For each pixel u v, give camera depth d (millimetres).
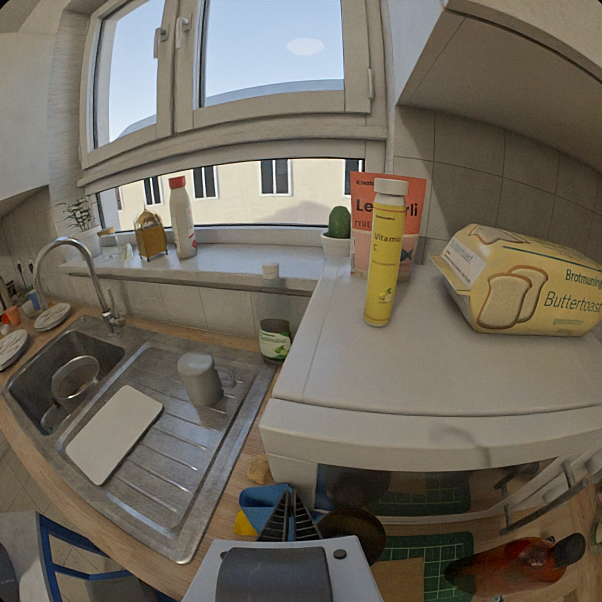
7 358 461
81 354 720
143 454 358
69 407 512
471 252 228
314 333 253
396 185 188
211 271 568
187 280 593
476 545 196
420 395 178
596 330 405
